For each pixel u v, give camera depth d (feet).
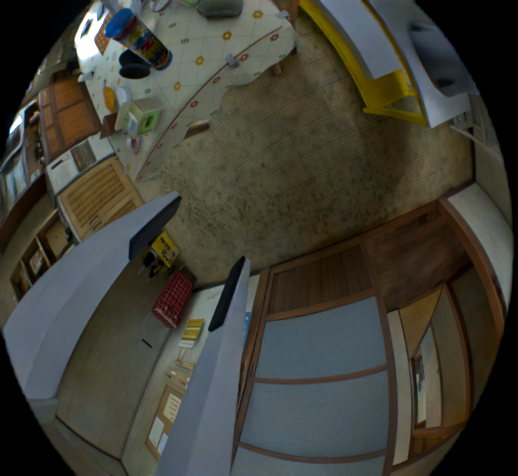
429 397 2.964
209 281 6.553
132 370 3.991
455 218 1.673
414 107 1.648
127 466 1.416
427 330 5.084
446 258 2.987
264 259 5.157
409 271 3.872
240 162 3.688
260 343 3.519
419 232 3.116
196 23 0.692
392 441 0.739
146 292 5.531
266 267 5.294
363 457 0.859
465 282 2.363
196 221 5.001
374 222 3.529
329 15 1.024
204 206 4.621
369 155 2.758
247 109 2.969
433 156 1.949
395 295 4.568
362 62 1.373
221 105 3.007
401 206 3.023
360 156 2.849
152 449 2.068
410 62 0.425
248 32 0.743
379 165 2.777
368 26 0.817
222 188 4.177
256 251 5.060
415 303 4.481
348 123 2.570
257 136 3.264
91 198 3.199
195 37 0.788
